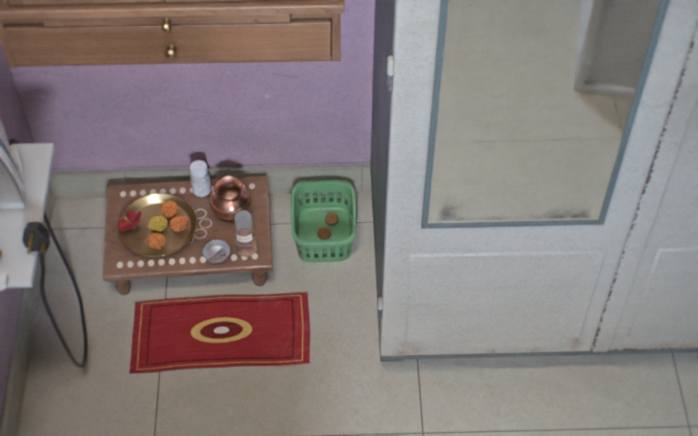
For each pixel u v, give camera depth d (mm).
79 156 2885
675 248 2290
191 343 2730
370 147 2890
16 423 2582
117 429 2600
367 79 2696
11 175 2119
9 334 2580
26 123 2768
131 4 2051
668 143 2028
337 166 2935
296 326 2759
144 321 2766
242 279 2847
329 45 2134
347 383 2673
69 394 2654
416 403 2642
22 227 2191
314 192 3010
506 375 2686
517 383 2674
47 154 2300
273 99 2741
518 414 2626
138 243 2775
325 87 2713
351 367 2698
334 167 2934
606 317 2480
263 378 2680
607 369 2697
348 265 2873
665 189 2139
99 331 2756
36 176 2266
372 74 2683
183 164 2921
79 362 2704
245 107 2760
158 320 2768
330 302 2807
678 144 2031
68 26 2083
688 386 2670
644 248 2288
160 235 2760
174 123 2798
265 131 2831
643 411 2631
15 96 2675
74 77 2663
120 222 2790
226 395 2653
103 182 2952
